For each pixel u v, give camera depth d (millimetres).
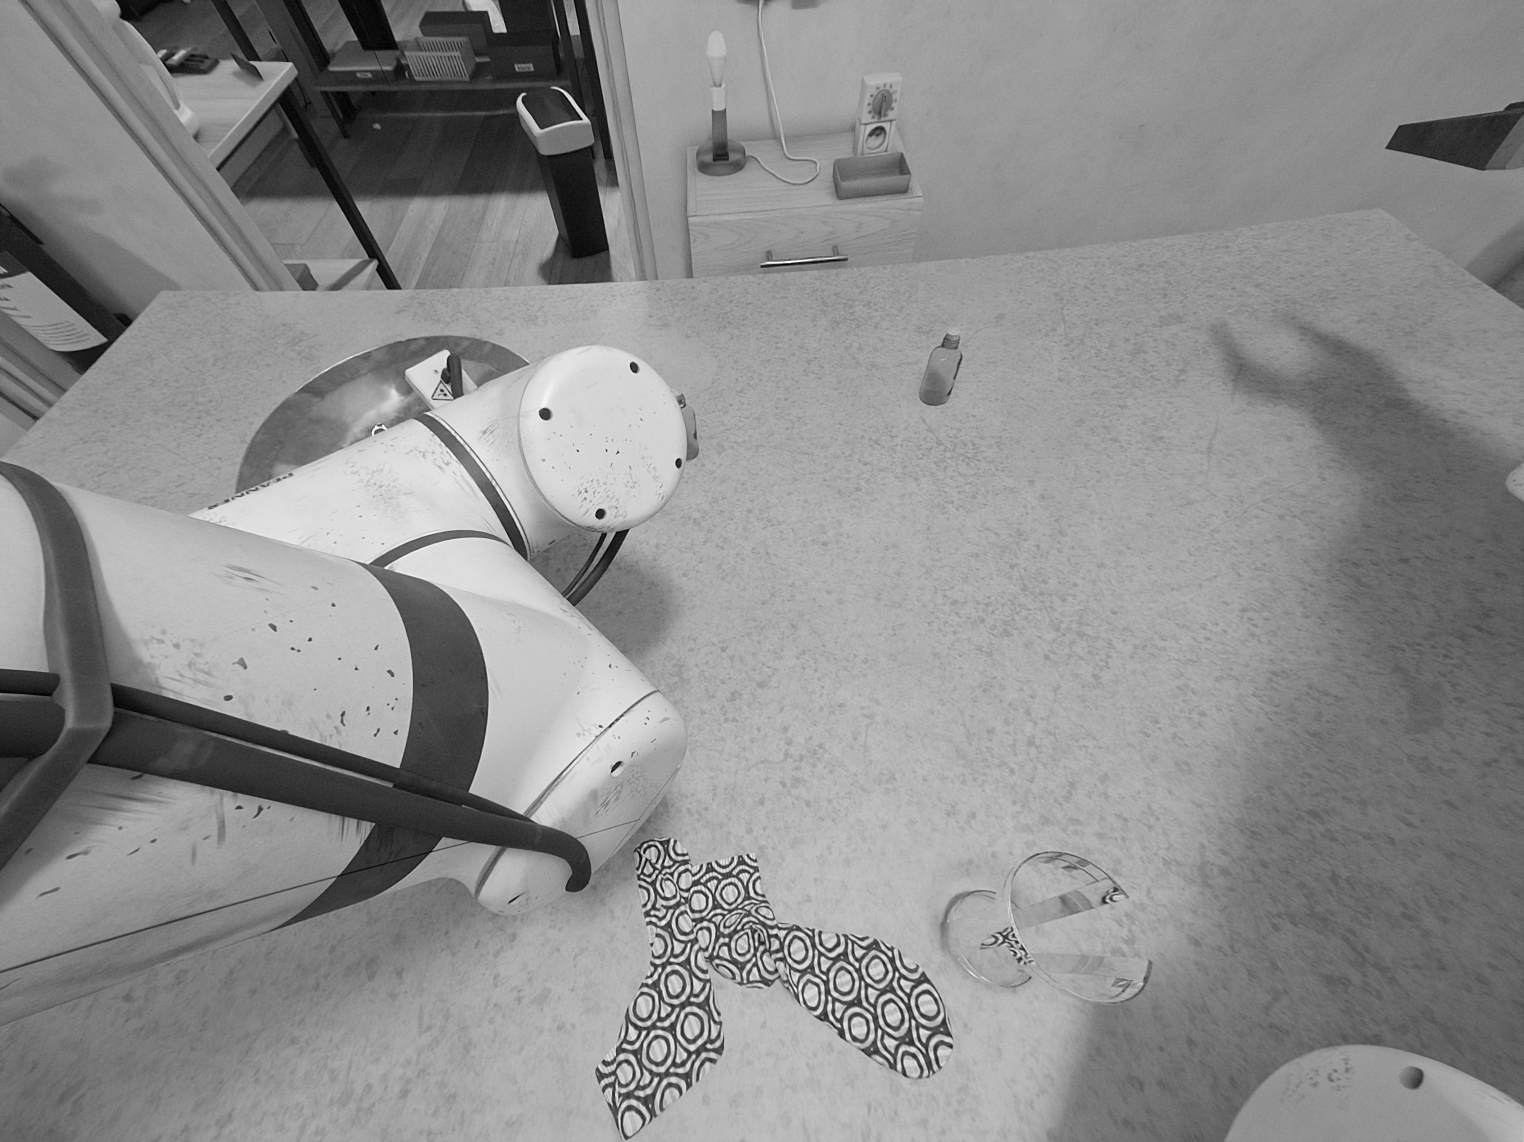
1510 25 1293
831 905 490
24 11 1205
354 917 507
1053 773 539
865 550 686
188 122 1634
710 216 1152
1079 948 469
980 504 714
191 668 112
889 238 1183
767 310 961
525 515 324
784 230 1163
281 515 275
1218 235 985
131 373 935
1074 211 1478
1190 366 825
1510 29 1298
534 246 2783
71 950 107
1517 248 1644
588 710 218
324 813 134
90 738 92
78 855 101
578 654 234
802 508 727
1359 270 907
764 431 806
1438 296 862
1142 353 846
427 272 2695
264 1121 446
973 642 614
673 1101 423
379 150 3384
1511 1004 454
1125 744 551
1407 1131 227
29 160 1386
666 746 238
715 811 534
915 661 605
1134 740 552
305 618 135
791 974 456
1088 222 1500
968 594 646
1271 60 1286
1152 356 841
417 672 156
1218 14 1224
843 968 457
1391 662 585
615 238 2791
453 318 991
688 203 1181
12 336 1625
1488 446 718
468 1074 448
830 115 1298
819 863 507
